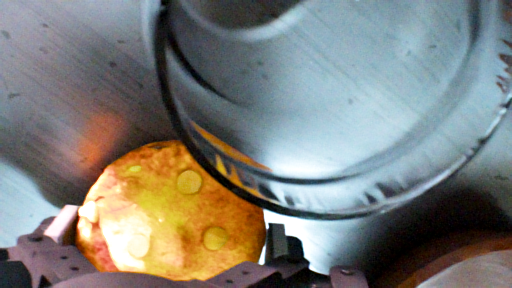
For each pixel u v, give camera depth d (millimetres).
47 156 307
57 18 288
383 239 351
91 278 175
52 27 289
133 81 302
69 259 232
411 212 348
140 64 300
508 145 345
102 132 308
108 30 293
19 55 290
